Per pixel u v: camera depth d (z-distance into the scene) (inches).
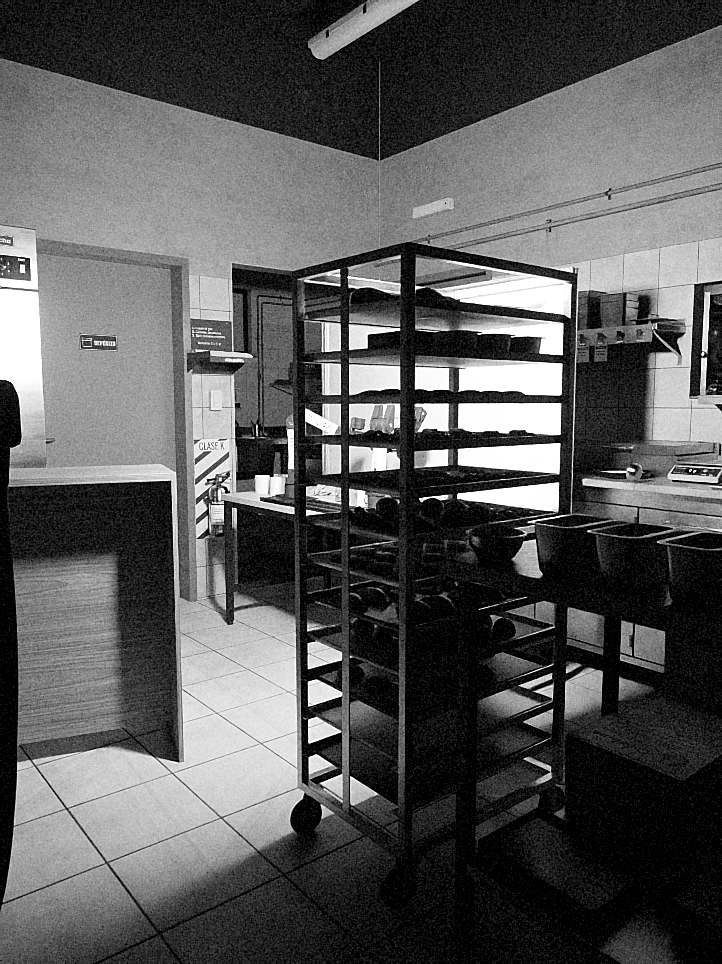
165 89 165.67
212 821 85.43
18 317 123.93
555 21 158.63
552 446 126.13
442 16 179.27
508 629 80.49
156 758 100.64
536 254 166.57
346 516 72.57
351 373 167.18
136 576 101.83
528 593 54.84
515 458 132.49
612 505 124.21
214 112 173.52
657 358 145.52
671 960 52.46
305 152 190.20
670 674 50.86
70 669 99.68
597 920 55.17
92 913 69.88
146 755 101.31
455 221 185.06
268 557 232.05
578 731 71.62
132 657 102.70
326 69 192.18
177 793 91.41
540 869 60.75
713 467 118.59
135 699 103.42
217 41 172.55
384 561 78.02
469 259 68.05
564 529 53.33
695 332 140.56
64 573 98.20
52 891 73.05
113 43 157.71
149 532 101.92
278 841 81.38
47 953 64.80
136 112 162.00
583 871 60.49
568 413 79.55
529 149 166.13
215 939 66.50
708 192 135.78
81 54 153.81
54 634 98.46
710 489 110.49
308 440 79.12
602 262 153.55
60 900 71.72
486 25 173.26
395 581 68.41
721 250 134.49
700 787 63.83
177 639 97.48
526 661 85.94
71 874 75.68
